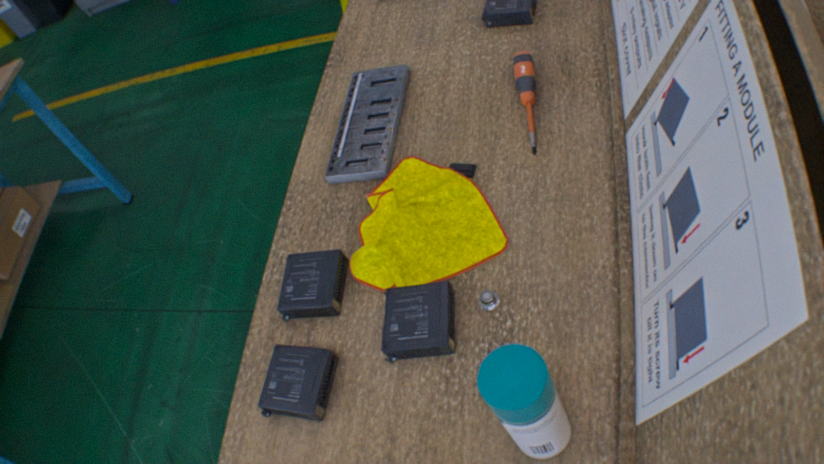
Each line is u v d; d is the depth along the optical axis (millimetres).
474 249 906
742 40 601
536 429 619
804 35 564
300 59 2645
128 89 2998
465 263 898
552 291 838
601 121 966
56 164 2865
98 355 2091
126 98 2955
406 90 1131
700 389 568
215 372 1906
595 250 851
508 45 1120
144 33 3289
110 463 1827
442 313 831
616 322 787
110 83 3106
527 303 839
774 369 460
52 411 2016
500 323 835
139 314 2134
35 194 2478
